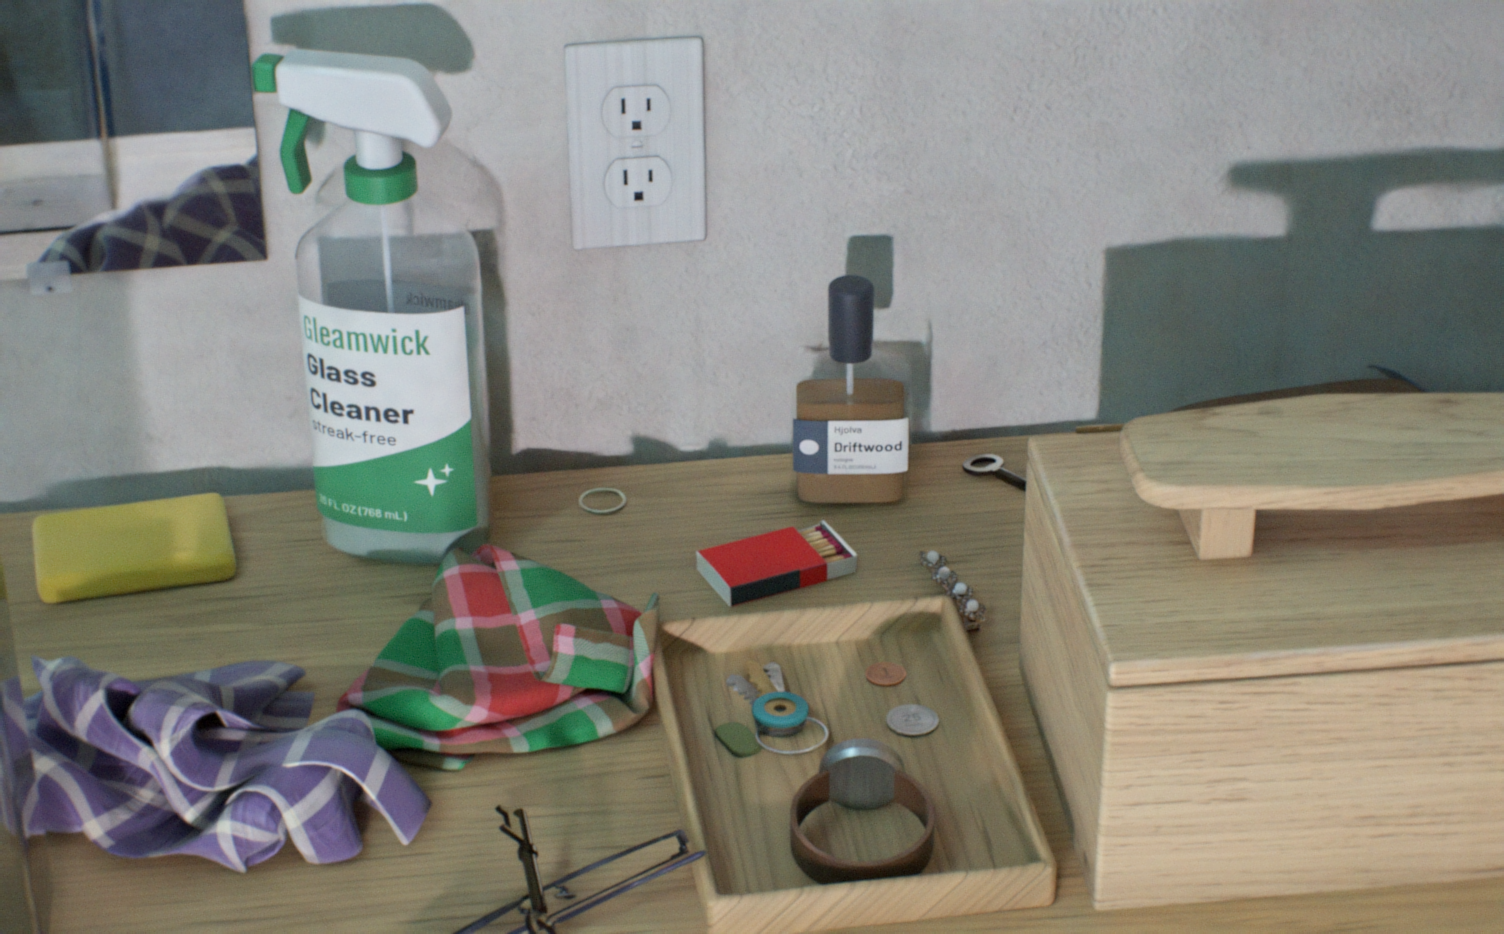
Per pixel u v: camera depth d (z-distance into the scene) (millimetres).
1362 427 1321
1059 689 1362
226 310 1581
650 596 1529
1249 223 1637
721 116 1564
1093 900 1308
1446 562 1308
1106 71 1580
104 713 1366
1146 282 1646
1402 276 1666
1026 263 1631
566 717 1420
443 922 1308
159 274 1566
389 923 1307
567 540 1575
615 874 1336
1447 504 1350
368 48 1519
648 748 1417
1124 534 1331
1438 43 1597
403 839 1347
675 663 1470
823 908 1294
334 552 1567
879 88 1568
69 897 1323
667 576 1545
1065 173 1607
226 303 1579
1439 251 1661
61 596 1522
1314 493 1279
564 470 1656
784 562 1534
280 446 1626
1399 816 1300
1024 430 1683
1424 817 1302
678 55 1538
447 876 1335
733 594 1516
